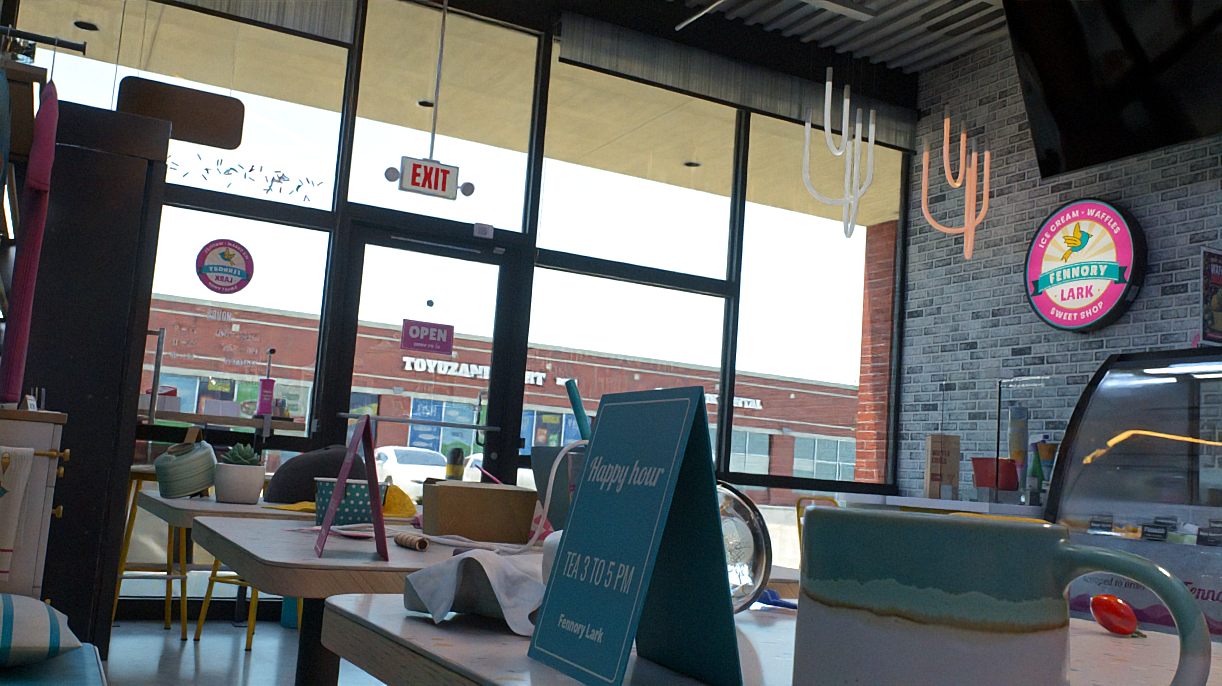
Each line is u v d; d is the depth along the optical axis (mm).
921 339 7559
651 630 540
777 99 7204
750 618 754
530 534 1475
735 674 471
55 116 2287
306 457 2045
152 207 3844
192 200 5554
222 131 5603
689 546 495
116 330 3763
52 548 3629
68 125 3738
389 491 1831
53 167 3708
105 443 3724
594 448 546
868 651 366
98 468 3708
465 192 6177
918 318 7609
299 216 5797
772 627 713
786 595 1122
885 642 363
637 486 490
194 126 5541
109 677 3962
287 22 5754
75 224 3727
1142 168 6147
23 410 2656
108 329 3752
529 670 493
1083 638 781
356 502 1387
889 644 362
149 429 5389
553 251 6468
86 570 3671
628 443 513
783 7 7014
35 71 2739
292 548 1051
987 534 361
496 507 1328
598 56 6603
